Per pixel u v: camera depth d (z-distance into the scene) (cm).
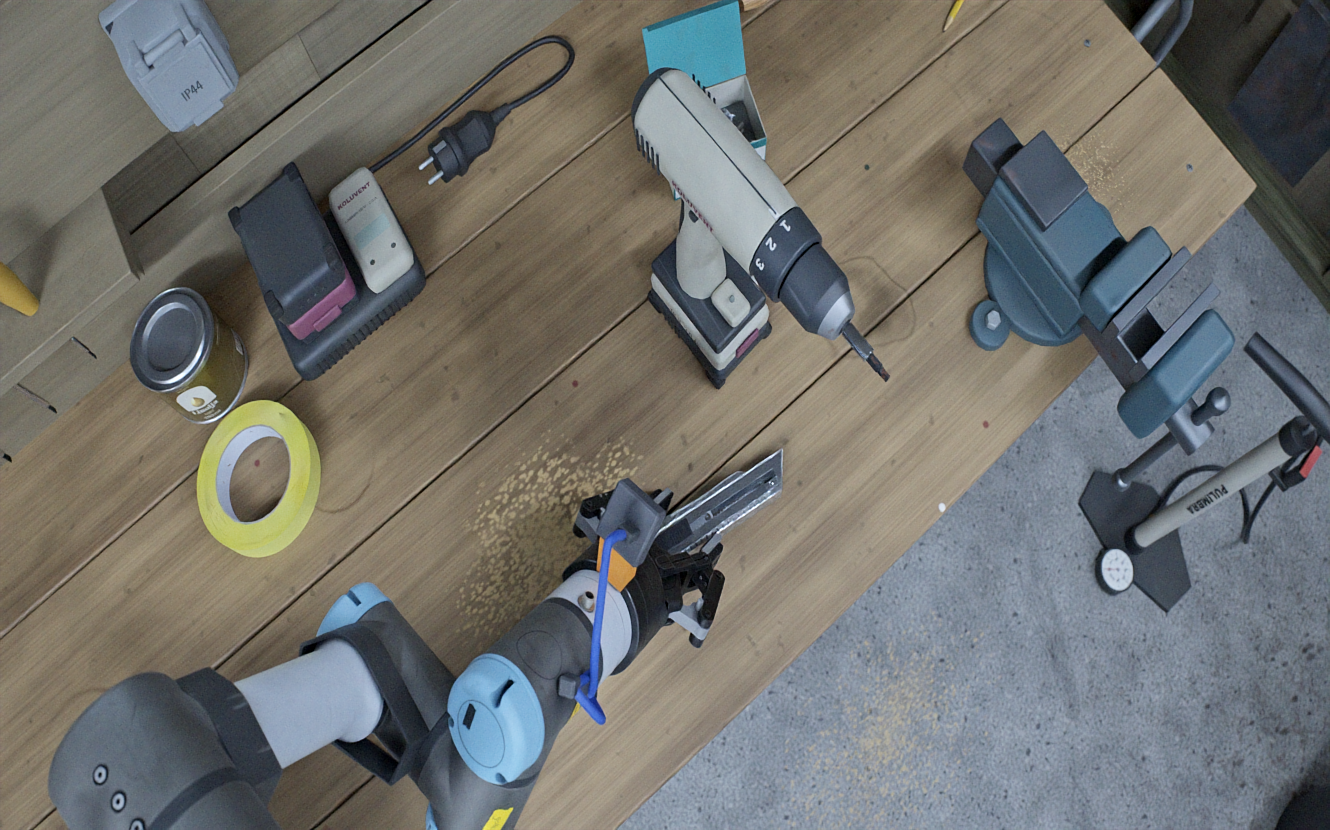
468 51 90.5
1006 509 168.2
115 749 39.2
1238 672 157.6
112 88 65.9
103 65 64.2
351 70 83.1
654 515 58.7
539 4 92.7
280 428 81.0
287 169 78.0
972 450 80.8
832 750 156.9
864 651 161.6
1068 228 77.7
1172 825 150.5
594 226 88.6
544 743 53.5
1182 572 162.1
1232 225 184.1
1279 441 117.0
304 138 83.4
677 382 83.7
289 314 75.6
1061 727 156.3
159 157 84.1
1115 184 88.3
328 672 54.1
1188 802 151.5
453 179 90.8
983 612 162.8
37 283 69.8
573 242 88.2
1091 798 152.5
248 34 71.3
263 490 81.9
